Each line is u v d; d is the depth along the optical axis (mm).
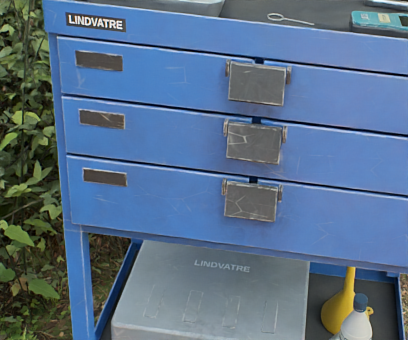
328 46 1055
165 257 1603
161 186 1187
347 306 1612
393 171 1133
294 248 1214
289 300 1514
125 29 1074
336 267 1780
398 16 1157
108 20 1070
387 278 1780
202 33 1065
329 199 1166
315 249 1211
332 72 1071
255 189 1153
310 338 1598
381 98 1082
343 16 1230
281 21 1184
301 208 1179
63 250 2001
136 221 1222
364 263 1230
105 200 1210
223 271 1578
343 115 1100
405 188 1144
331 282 1768
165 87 1109
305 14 1223
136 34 1076
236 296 1508
